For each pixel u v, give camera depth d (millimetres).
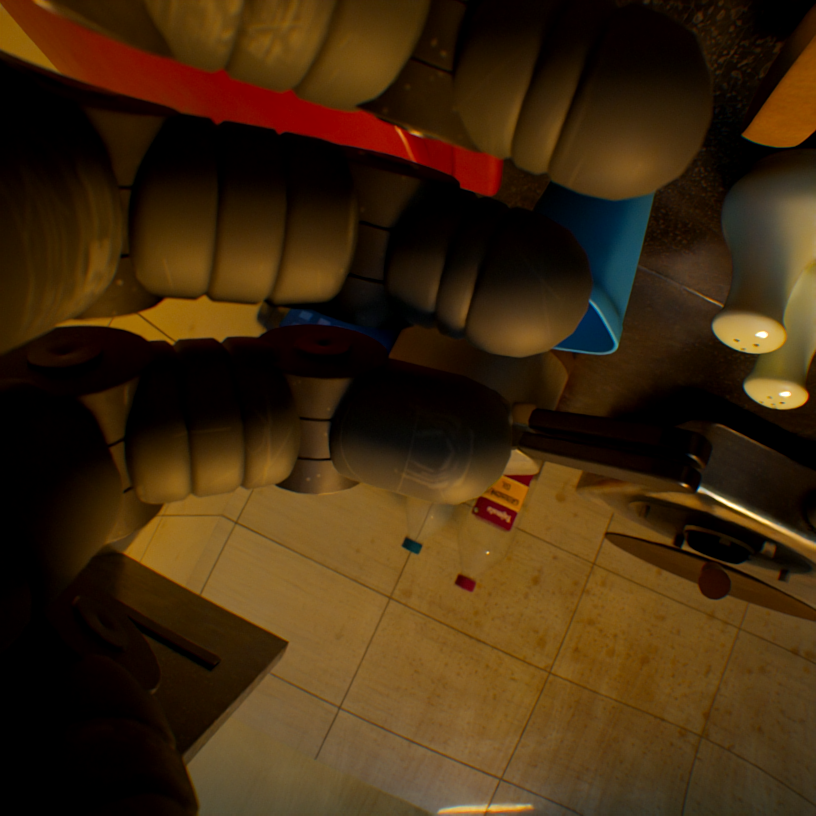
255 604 897
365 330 700
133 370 57
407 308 65
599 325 279
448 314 63
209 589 900
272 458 65
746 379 261
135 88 208
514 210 61
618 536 609
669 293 370
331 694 871
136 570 584
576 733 863
